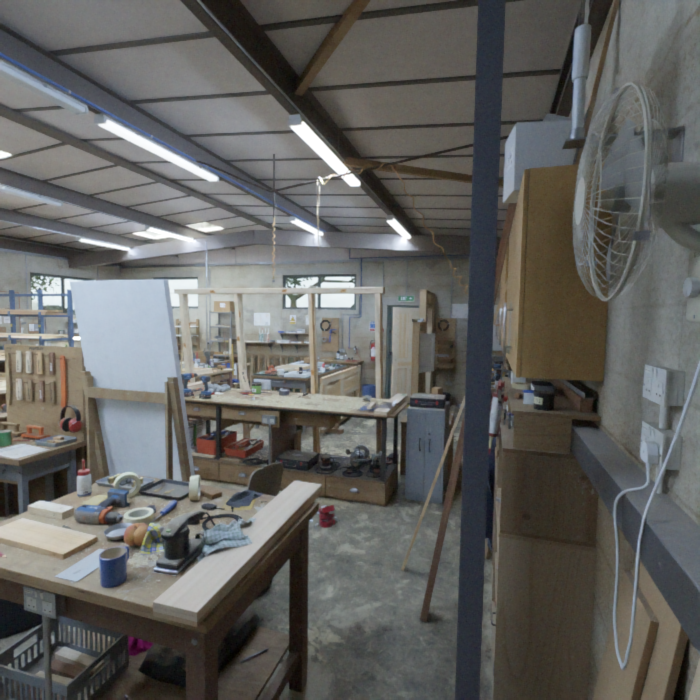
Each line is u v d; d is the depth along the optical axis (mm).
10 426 3348
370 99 3324
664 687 949
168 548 1489
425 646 2339
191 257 10798
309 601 2697
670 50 1152
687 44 1049
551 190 1708
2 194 6406
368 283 9468
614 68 1704
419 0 2233
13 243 8886
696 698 825
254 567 1517
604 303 1676
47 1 2499
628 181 824
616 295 850
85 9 2541
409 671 2171
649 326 1229
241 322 5214
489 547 3045
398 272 9254
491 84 1168
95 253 9720
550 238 1719
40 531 1702
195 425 5054
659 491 1072
